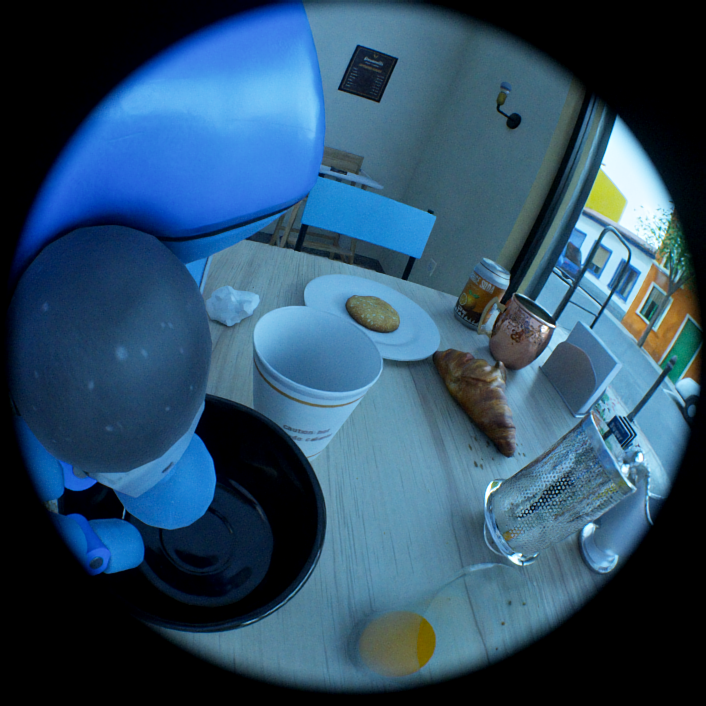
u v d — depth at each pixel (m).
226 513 0.158
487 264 0.467
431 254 1.797
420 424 0.296
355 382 0.218
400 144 2.059
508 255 1.220
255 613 0.072
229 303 0.306
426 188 1.972
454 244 1.569
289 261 0.490
